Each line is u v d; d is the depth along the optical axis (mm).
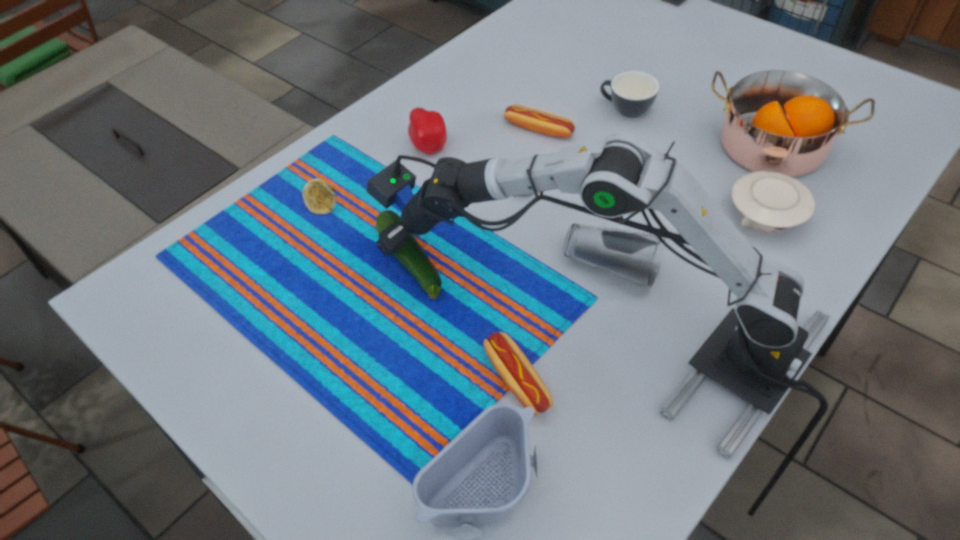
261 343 1112
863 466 1878
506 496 941
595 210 874
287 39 3324
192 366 1095
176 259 1234
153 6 3572
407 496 947
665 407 992
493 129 1429
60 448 2014
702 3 1696
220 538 1830
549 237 1234
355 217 1280
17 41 2187
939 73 2943
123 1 3617
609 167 847
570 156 884
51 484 1945
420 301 1151
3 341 2266
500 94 1502
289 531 924
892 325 2158
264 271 1207
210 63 3224
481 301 1146
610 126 1419
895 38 3038
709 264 891
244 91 2044
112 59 2181
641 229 944
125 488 1929
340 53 3230
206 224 1286
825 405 979
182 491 1916
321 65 3175
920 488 1834
